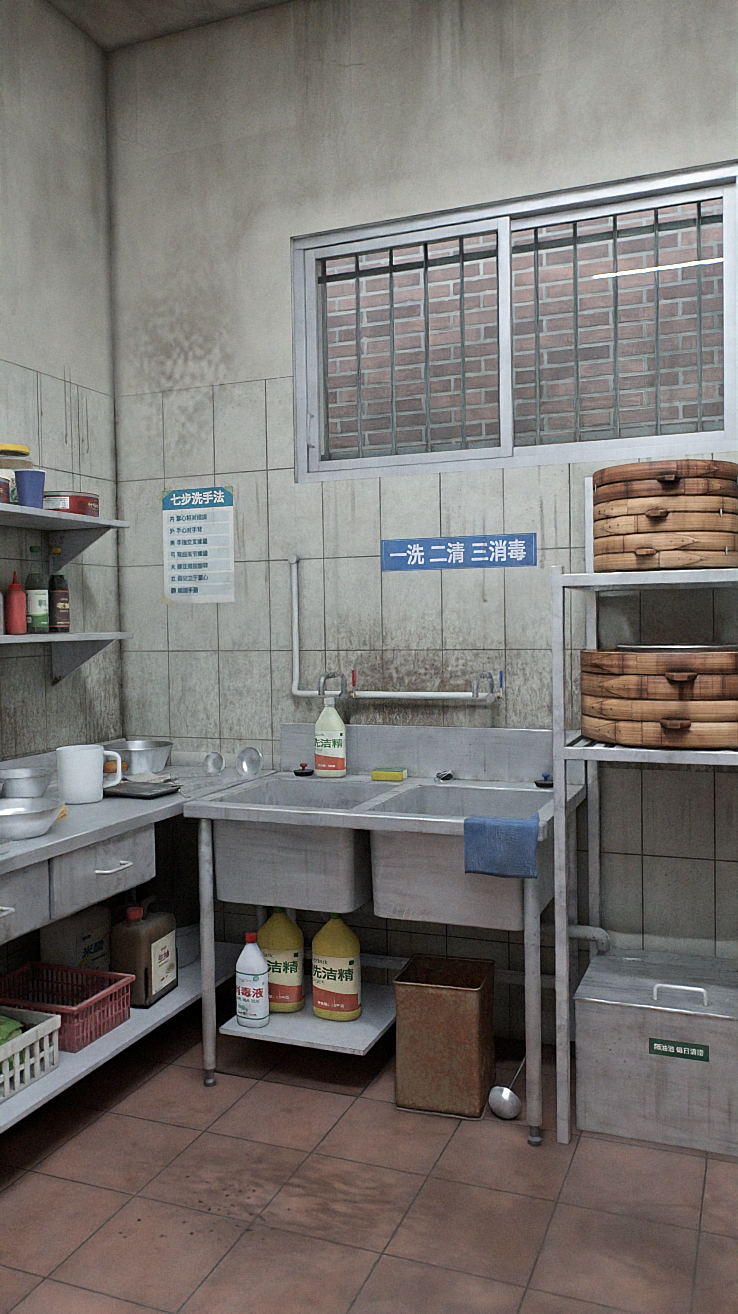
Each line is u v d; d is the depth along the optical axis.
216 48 3.308
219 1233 2.103
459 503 3.052
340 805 3.081
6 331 3.004
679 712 2.296
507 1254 2.016
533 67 2.925
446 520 3.069
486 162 2.986
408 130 3.072
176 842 3.469
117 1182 2.301
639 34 2.812
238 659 3.354
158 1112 2.628
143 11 3.244
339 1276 1.958
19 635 2.671
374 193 3.120
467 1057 2.560
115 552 3.505
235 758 3.371
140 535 3.481
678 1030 2.408
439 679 3.095
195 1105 2.663
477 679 2.782
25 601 2.965
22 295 3.070
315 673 3.250
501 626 3.016
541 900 2.596
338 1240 2.072
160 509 3.448
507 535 3.000
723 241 2.809
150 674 3.485
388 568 3.144
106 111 3.468
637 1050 2.445
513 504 2.990
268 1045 3.033
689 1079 2.402
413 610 3.118
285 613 3.283
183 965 3.135
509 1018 3.048
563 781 2.410
